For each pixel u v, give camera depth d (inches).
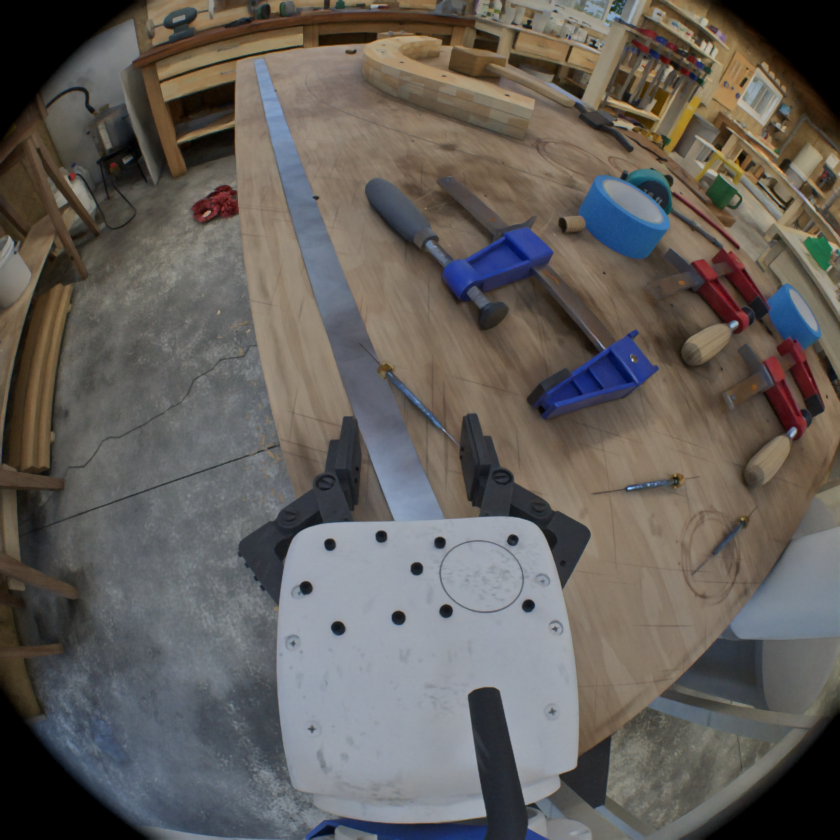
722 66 75.91
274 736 27.95
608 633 7.44
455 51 21.89
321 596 4.10
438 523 5.17
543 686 3.23
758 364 11.38
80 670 24.57
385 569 4.44
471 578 4.36
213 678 29.63
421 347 10.02
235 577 35.17
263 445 41.92
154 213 57.46
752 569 8.48
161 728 24.78
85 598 29.26
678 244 15.28
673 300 12.94
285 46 46.17
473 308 10.85
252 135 14.63
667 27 58.51
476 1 56.03
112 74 37.67
